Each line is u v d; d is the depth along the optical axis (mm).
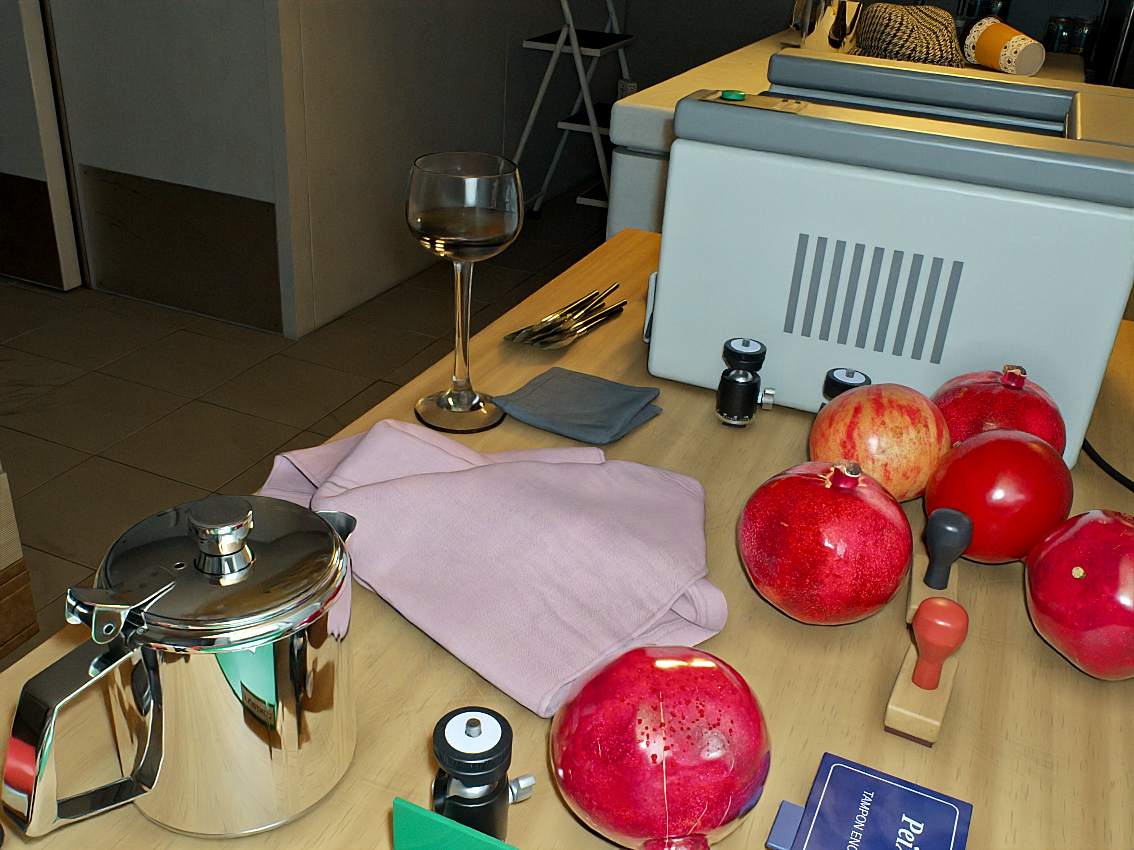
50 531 1973
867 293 805
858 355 827
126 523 2012
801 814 478
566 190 4292
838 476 591
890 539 579
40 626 1735
